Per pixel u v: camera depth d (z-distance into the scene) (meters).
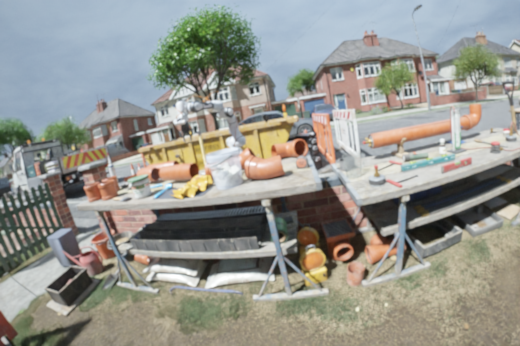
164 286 1.197
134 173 5.472
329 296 1.005
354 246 1.413
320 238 1.634
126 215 1.748
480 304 0.577
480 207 1.237
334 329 0.773
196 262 1.339
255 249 1.078
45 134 9.347
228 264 1.327
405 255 1.160
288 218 1.393
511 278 0.590
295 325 0.841
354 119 3.095
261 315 0.930
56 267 1.204
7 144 11.721
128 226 1.766
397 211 1.161
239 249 1.082
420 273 0.960
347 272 1.071
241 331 0.832
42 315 0.605
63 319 0.660
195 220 1.401
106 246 1.489
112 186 1.118
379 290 0.949
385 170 1.159
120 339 0.671
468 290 0.691
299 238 1.411
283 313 0.931
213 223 1.303
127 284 1.139
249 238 1.068
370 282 0.999
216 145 3.430
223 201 0.917
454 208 0.978
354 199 0.931
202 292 1.146
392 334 0.646
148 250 1.126
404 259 1.127
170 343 0.718
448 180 0.853
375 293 0.935
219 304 1.036
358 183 1.064
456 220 1.271
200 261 1.361
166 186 1.157
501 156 0.833
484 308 0.541
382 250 1.160
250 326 0.864
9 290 0.646
